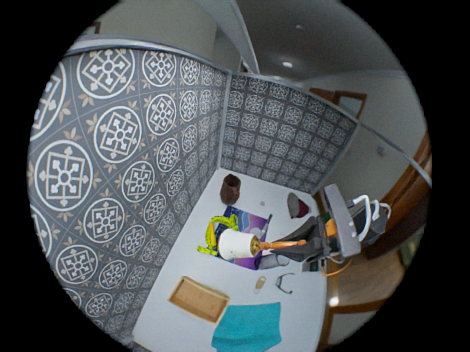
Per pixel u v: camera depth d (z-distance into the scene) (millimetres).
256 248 217
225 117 716
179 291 312
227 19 63
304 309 242
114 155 145
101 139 110
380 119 544
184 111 322
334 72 1289
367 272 544
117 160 155
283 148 742
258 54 2103
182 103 295
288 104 556
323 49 764
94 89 62
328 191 148
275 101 571
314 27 407
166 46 125
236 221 615
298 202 781
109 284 97
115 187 159
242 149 842
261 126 696
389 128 421
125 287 146
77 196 75
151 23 179
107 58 51
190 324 195
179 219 508
